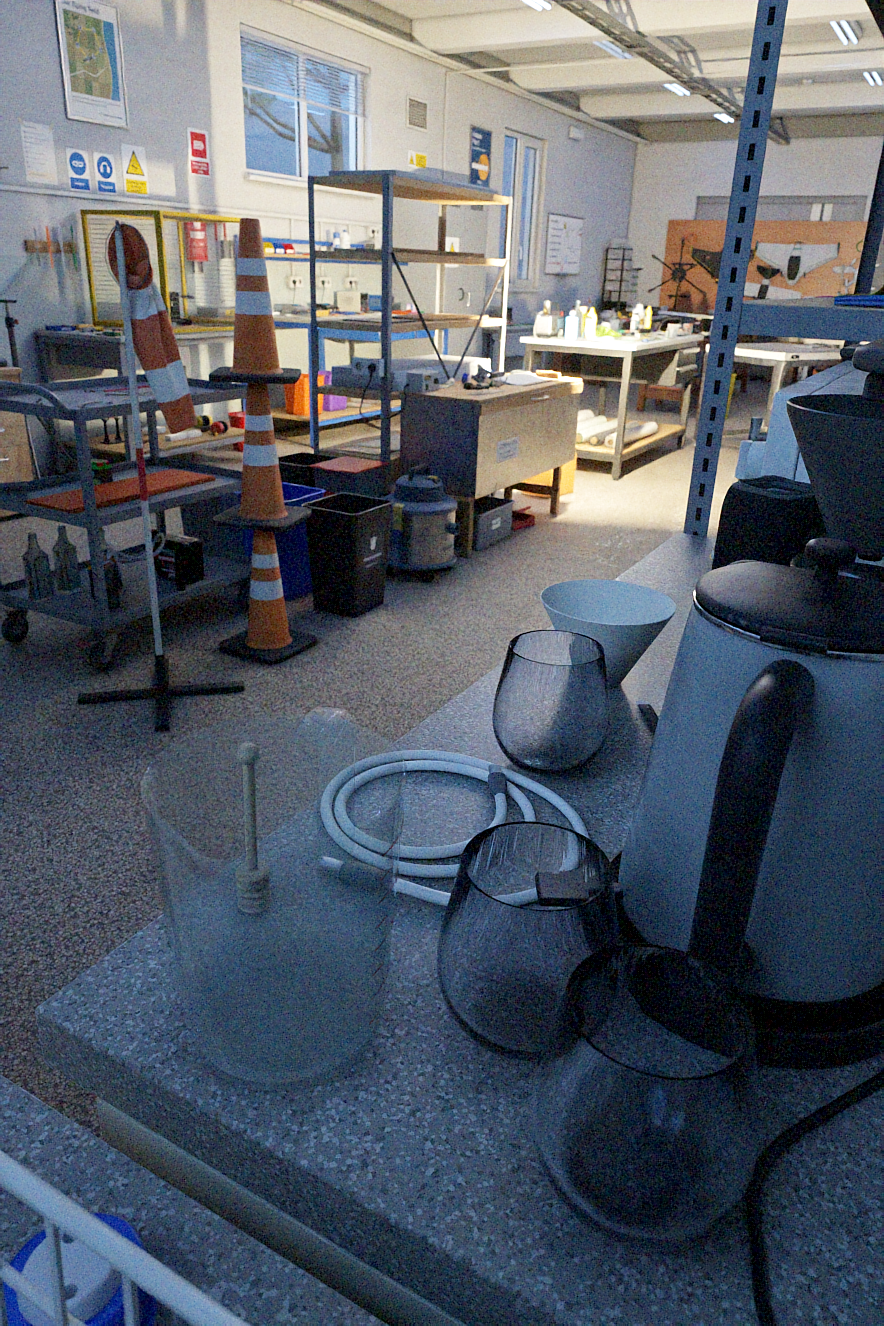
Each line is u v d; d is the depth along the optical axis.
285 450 6.695
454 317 4.748
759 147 1.217
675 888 0.468
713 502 5.612
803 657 0.406
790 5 6.443
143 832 2.182
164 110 5.819
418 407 4.156
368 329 4.149
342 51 7.129
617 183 12.431
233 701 2.848
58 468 5.665
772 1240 0.373
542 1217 0.379
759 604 0.427
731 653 0.427
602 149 11.759
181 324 5.439
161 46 5.695
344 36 7.110
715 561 0.831
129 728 2.662
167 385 2.549
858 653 0.399
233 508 3.132
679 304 13.069
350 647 3.284
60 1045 0.473
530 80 9.252
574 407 4.952
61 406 2.619
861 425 0.561
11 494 3.040
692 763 0.452
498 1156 0.405
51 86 5.130
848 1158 0.410
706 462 1.386
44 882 1.996
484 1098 0.433
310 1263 0.420
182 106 5.933
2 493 3.029
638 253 13.155
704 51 8.422
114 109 5.503
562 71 9.077
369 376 4.348
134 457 5.344
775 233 12.180
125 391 3.234
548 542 4.652
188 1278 0.352
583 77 9.000
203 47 5.973
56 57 5.118
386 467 4.342
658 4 6.838
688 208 12.638
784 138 11.468
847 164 11.567
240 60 6.266
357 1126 0.416
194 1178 0.448
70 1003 0.479
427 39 7.761
